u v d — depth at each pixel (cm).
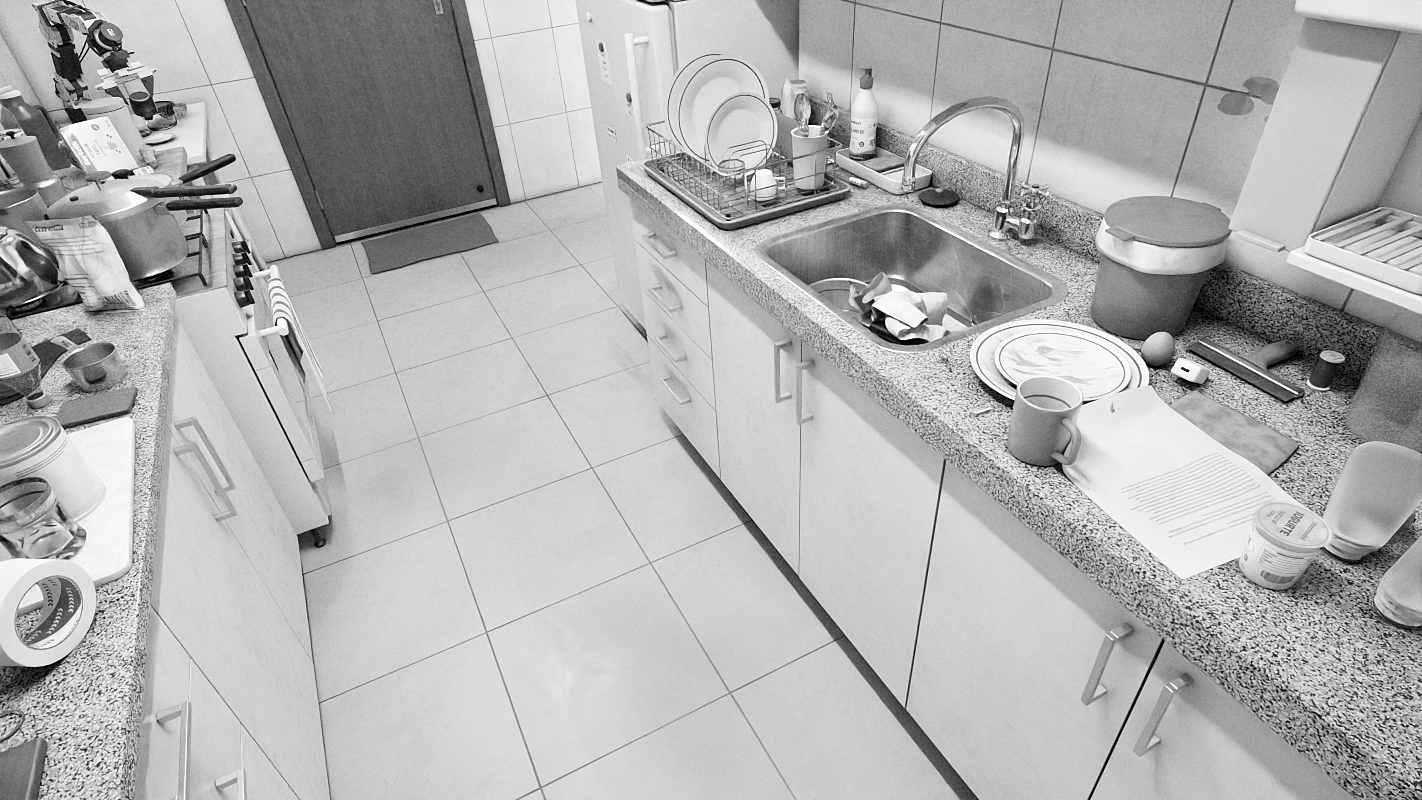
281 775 129.9
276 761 129.5
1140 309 121.6
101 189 166.5
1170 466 101.5
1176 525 93.6
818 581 178.2
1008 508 105.1
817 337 136.8
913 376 121.2
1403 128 95.7
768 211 168.3
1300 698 75.4
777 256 163.5
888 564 145.6
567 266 355.7
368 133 370.2
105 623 92.3
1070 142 145.6
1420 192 98.6
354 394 284.4
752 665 183.8
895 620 150.5
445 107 379.6
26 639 88.5
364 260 374.4
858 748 166.1
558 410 268.7
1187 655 85.8
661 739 170.6
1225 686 82.6
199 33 322.5
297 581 191.2
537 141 408.3
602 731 173.0
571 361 292.7
